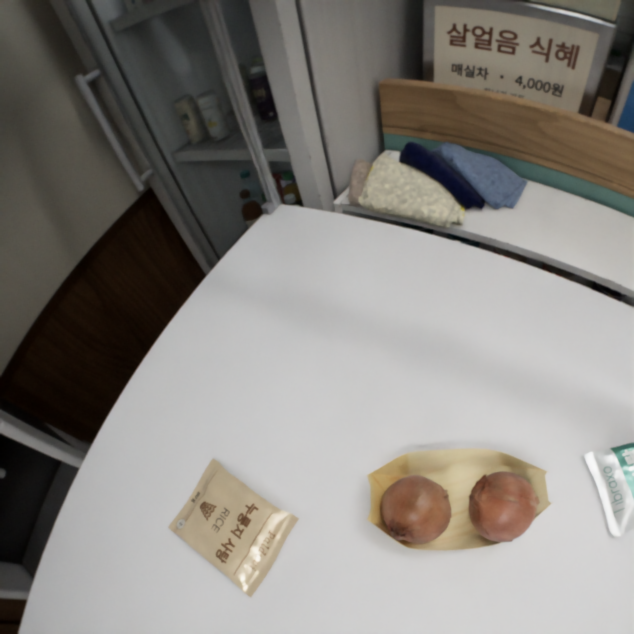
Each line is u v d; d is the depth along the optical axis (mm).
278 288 531
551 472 440
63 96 342
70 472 576
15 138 308
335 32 390
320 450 446
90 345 753
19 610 664
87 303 693
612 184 606
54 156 412
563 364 489
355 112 575
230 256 561
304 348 494
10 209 383
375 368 483
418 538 365
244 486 417
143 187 633
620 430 459
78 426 796
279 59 358
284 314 514
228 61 316
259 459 442
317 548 409
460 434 454
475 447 449
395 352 491
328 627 382
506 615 388
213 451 445
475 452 431
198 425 456
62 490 563
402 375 480
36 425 533
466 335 501
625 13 1034
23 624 351
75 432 791
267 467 439
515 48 483
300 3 297
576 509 426
